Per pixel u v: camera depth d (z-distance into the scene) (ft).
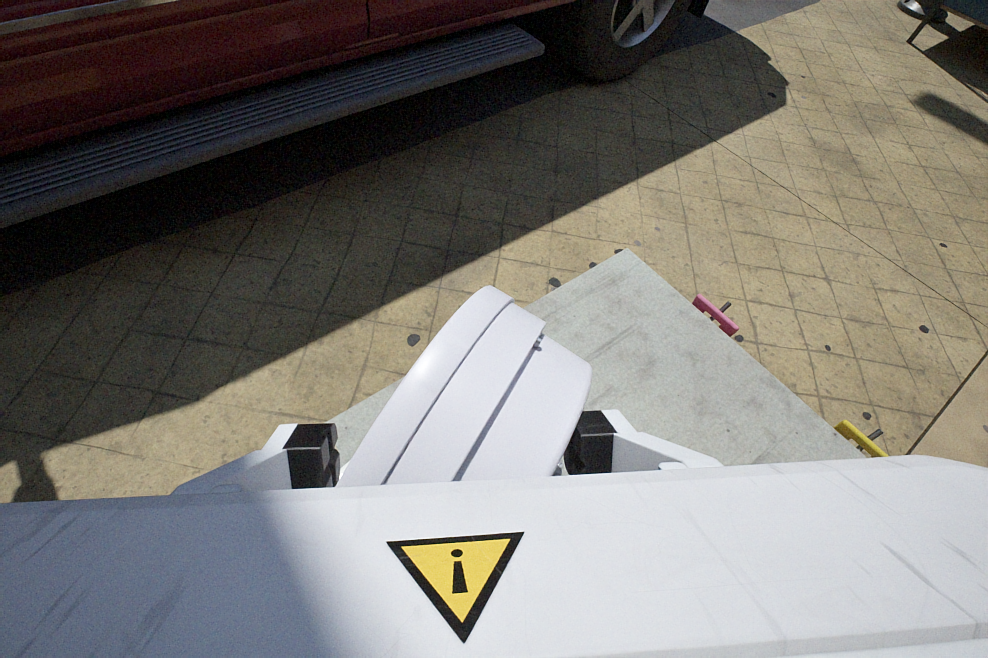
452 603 0.198
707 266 5.403
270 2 3.723
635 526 0.243
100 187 3.650
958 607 0.191
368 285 4.840
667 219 5.777
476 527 0.245
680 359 1.659
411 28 4.765
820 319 5.120
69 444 3.734
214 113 4.198
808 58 8.511
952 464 0.286
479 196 5.705
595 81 7.393
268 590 0.208
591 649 0.178
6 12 2.897
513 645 0.180
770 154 6.736
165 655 0.178
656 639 0.181
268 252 4.965
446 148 6.153
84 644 0.183
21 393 3.924
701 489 0.271
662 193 6.039
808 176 6.530
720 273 5.361
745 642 0.180
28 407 3.865
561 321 1.704
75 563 0.225
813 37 9.021
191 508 0.263
